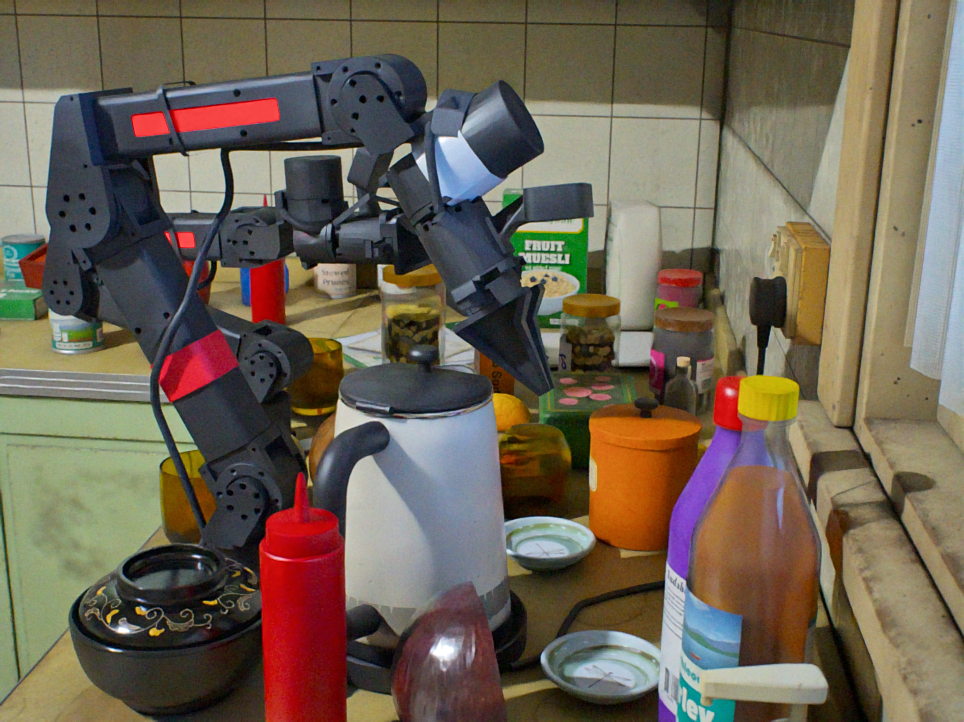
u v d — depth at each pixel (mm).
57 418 1737
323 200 1353
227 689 879
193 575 907
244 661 876
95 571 1803
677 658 834
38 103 2220
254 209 1380
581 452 1364
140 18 2155
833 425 894
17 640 1858
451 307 2095
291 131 918
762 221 1474
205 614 862
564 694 923
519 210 902
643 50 2074
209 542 1021
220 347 1018
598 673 937
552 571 1125
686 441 1143
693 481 815
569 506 1272
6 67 2208
